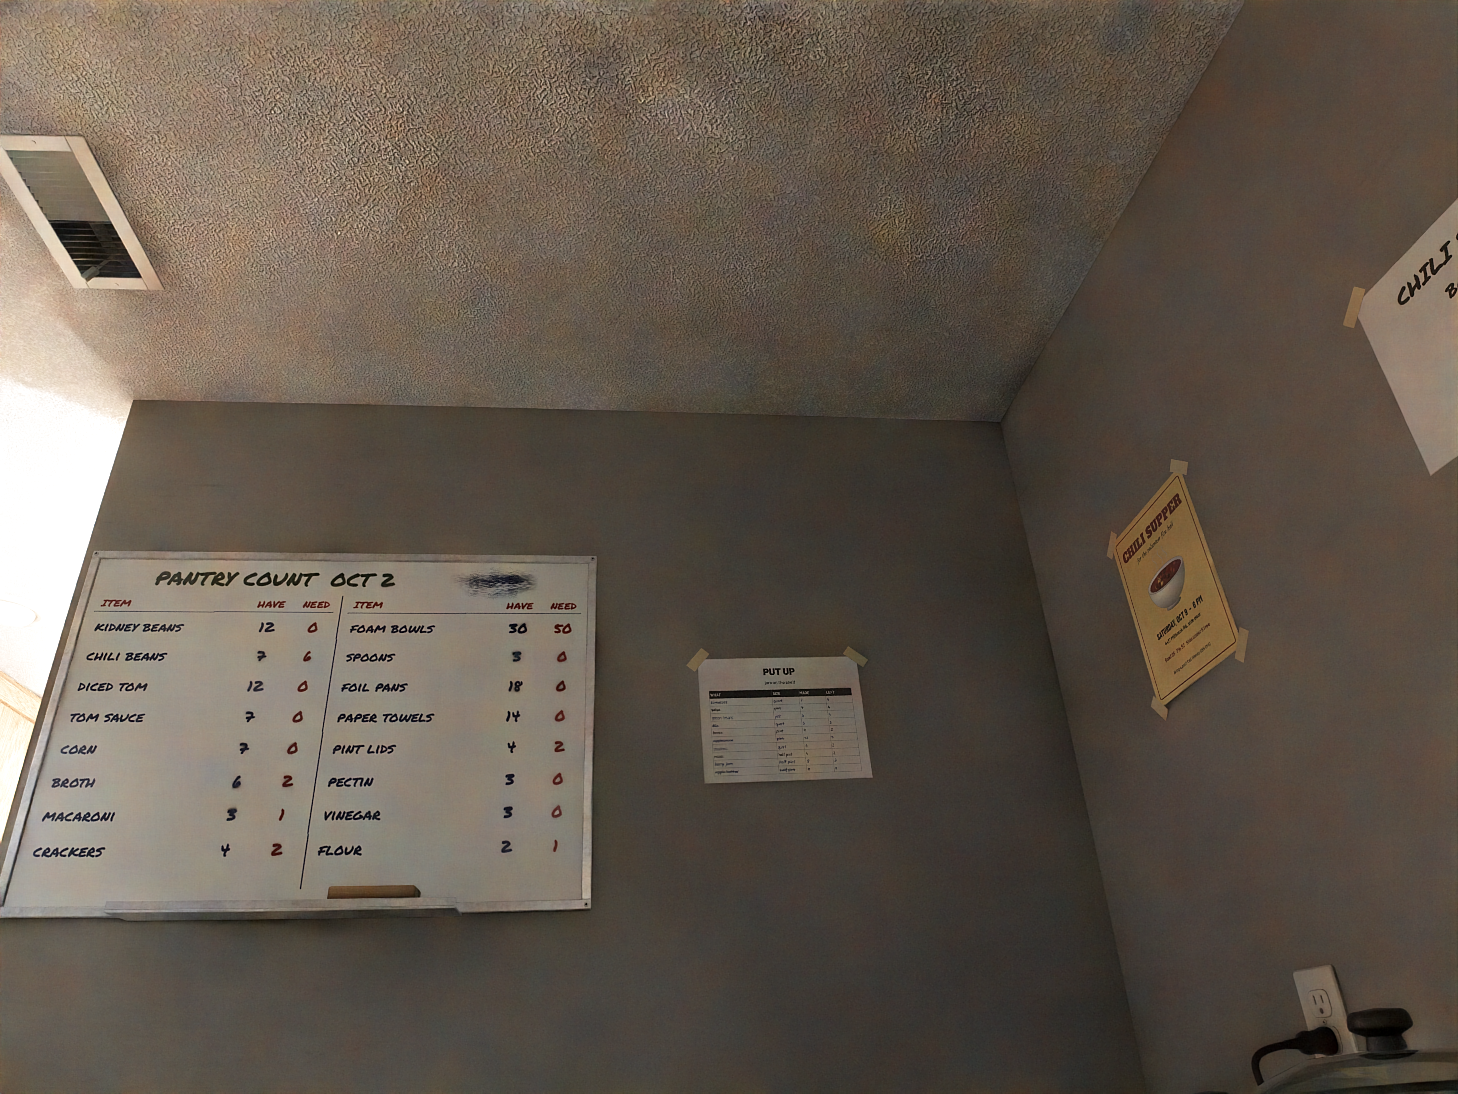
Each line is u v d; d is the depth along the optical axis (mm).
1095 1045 1412
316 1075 1285
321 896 1390
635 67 1243
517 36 1196
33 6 1116
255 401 1802
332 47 1193
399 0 1145
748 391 1852
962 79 1279
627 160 1371
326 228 1449
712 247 1525
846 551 1785
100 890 1357
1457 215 880
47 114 1245
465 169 1369
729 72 1256
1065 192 1457
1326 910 1042
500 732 1539
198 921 1361
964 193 1451
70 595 2450
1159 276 1393
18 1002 1282
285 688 1534
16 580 2366
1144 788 1419
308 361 1712
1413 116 931
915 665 1687
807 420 1924
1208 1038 1246
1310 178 1079
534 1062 1323
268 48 1188
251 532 1671
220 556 1628
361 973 1353
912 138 1360
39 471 1961
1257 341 1175
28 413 1793
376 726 1521
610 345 1717
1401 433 951
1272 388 1147
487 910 1403
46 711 1480
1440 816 896
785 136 1348
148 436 1742
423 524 1716
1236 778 1206
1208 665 1267
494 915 1412
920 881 1505
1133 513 1462
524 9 1165
